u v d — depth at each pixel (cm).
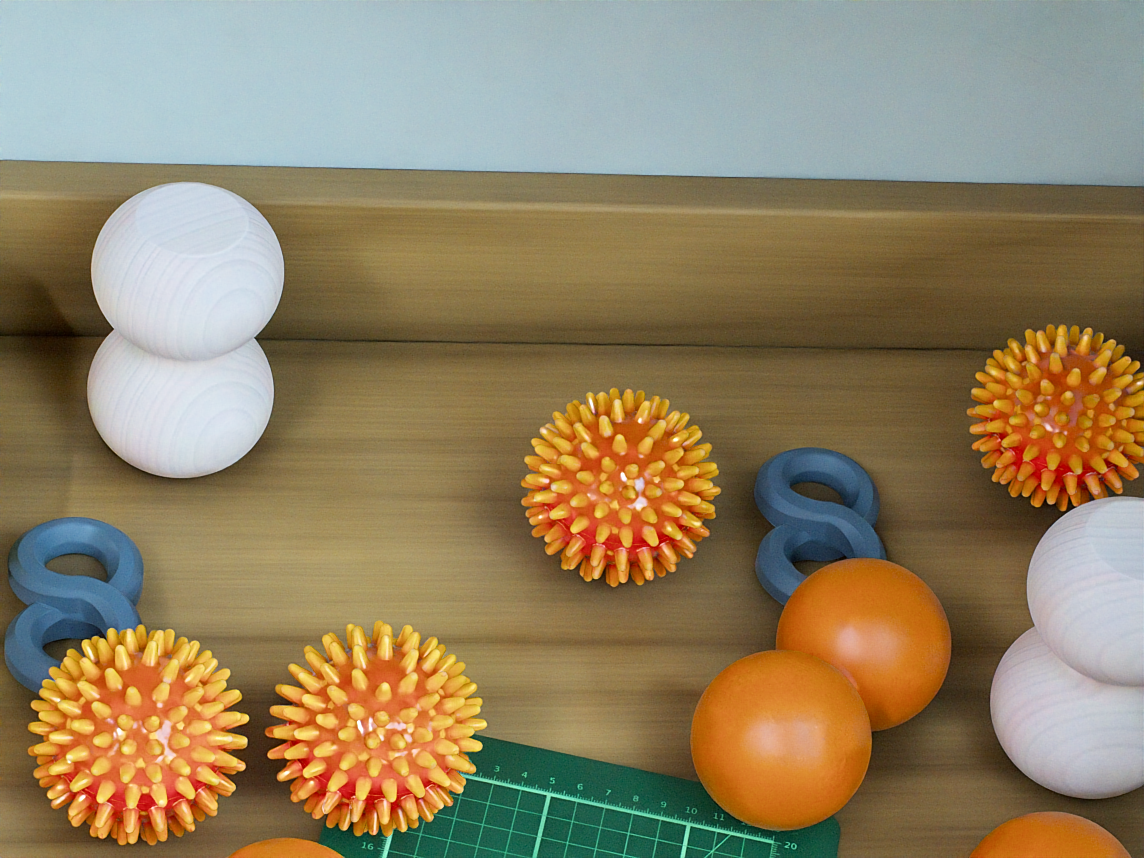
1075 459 126.3
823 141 131.4
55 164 127.0
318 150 128.7
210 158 128.4
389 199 128.1
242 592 121.7
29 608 117.5
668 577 125.0
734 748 112.6
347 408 129.5
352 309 131.6
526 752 117.5
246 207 120.5
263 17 123.9
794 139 131.2
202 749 109.4
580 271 131.6
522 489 127.5
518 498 127.1
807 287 133.6
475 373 131.9
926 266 133.6
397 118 128.1
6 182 125.9
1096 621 112.4
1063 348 127.2
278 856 104.9
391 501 126.1
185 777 109.5
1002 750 120.8
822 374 134.5
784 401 133.0
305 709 111.0
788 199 131.2
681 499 121.1
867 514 126.4
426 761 109.9
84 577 117.8
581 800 116.3
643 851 114.9
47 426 126.7
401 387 130.7
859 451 131.4
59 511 123.5
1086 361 127.3
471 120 128.6
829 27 127.4
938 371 135.5
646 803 116.5
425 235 129.3
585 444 120.1
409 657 110.8
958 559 127.7
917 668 116.9
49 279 128.7
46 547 119.7
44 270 128.3
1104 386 126.8
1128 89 131.4
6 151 127.0
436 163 129.9
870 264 133.2
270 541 123.8
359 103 127.3
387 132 128.5
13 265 127.9
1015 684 117.8
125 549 119.9
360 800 109.7
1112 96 131.5
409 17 124.7
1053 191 133.7
